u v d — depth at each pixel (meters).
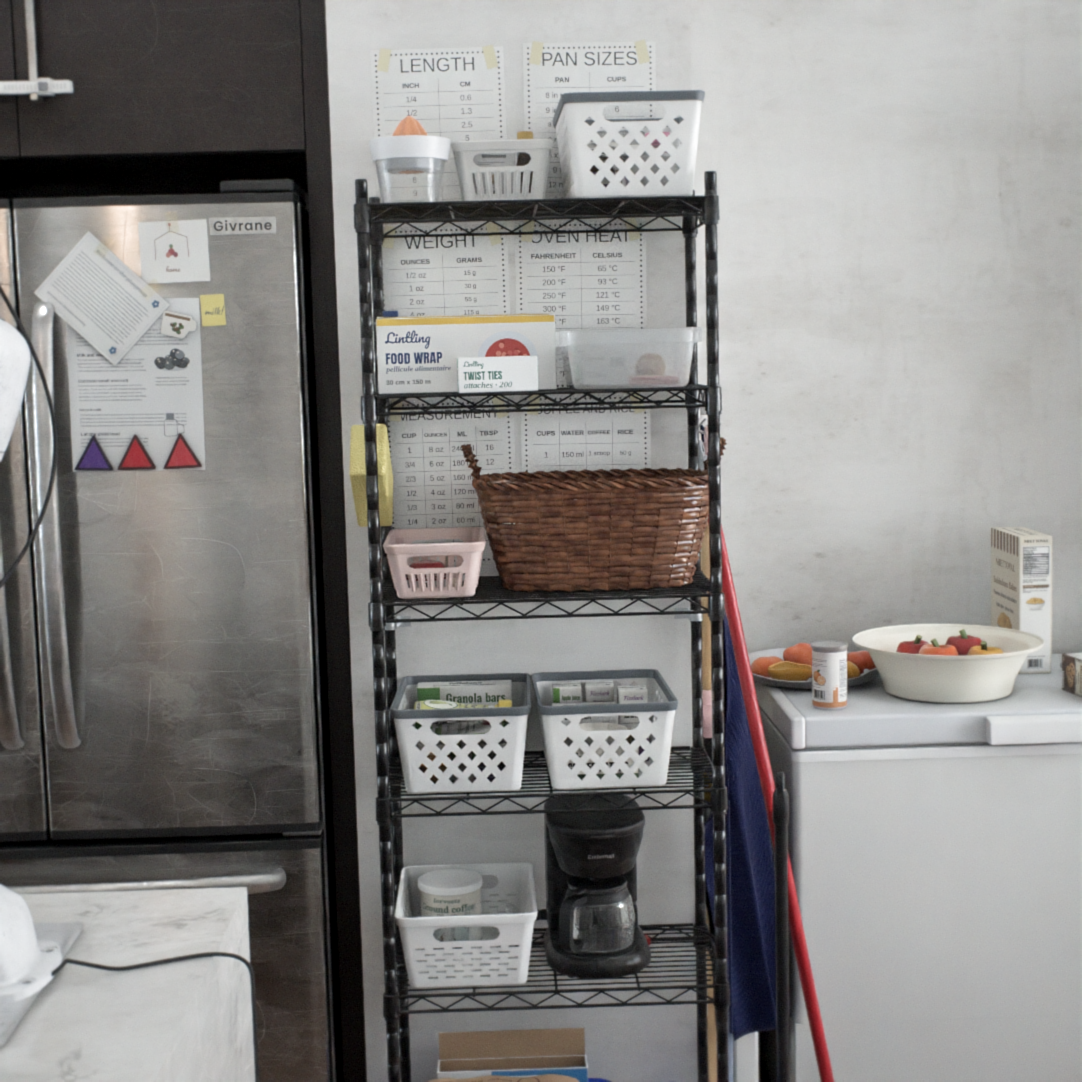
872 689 3.153
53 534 2.633
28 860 2.752
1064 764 2.948
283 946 2.783
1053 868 2.968
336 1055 2.928
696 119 2.399
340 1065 2.990
